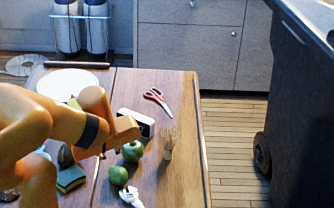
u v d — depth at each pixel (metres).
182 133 1.554
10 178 0.843
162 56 2.822
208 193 1.291
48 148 1.448
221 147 2.591
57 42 3.448
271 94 2.050
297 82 1.748
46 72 1.852
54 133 0.881
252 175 2.402
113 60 3.413
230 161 2.491
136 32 2.720
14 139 0.689
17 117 0.712
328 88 1.507
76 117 0.897
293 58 1.761
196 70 2.885
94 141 0.953
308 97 1.664
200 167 1.412
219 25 2.691
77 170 1.329
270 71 2.888
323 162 1.732
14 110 0.721
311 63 1.609
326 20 1.484
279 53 1.897
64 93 1.694
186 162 1.428
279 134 1.997
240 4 2.607
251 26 2.694
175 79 1.857
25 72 3.189
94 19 3.085
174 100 1.724
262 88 2.969
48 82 1.750
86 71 1.820
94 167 1.382
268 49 2.790
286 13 1.683
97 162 1.403
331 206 1.828
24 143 0.711
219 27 2.699
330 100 1.507
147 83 1.817
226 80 2.931
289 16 1.659
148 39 2.749
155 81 1.834
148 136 1.507
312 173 1.797
